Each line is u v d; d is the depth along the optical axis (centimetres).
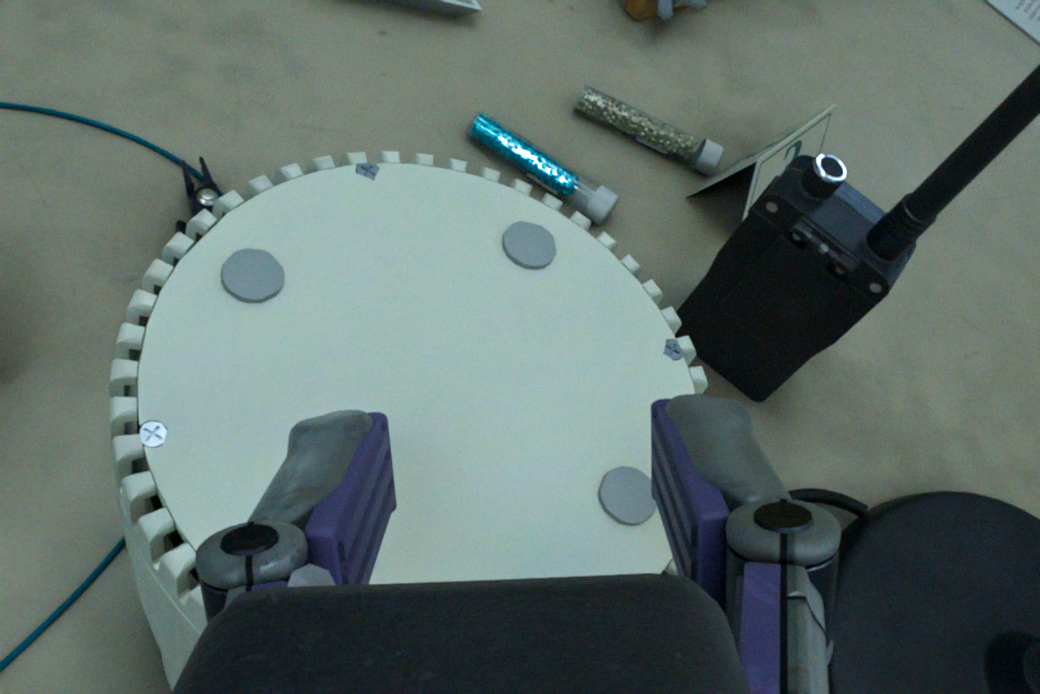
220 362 19.0
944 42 64.4
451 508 19.0
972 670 38.6
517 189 23.3
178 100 44.1
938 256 53.8
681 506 12.1
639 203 49.1
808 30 60.4
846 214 38.1
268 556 10.8
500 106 49.6
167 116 43.5
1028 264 55.8
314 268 20.6
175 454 17.9
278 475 13.0
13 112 41.4
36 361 36.5
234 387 18.9
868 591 39.6
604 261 23.0
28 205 39.5
